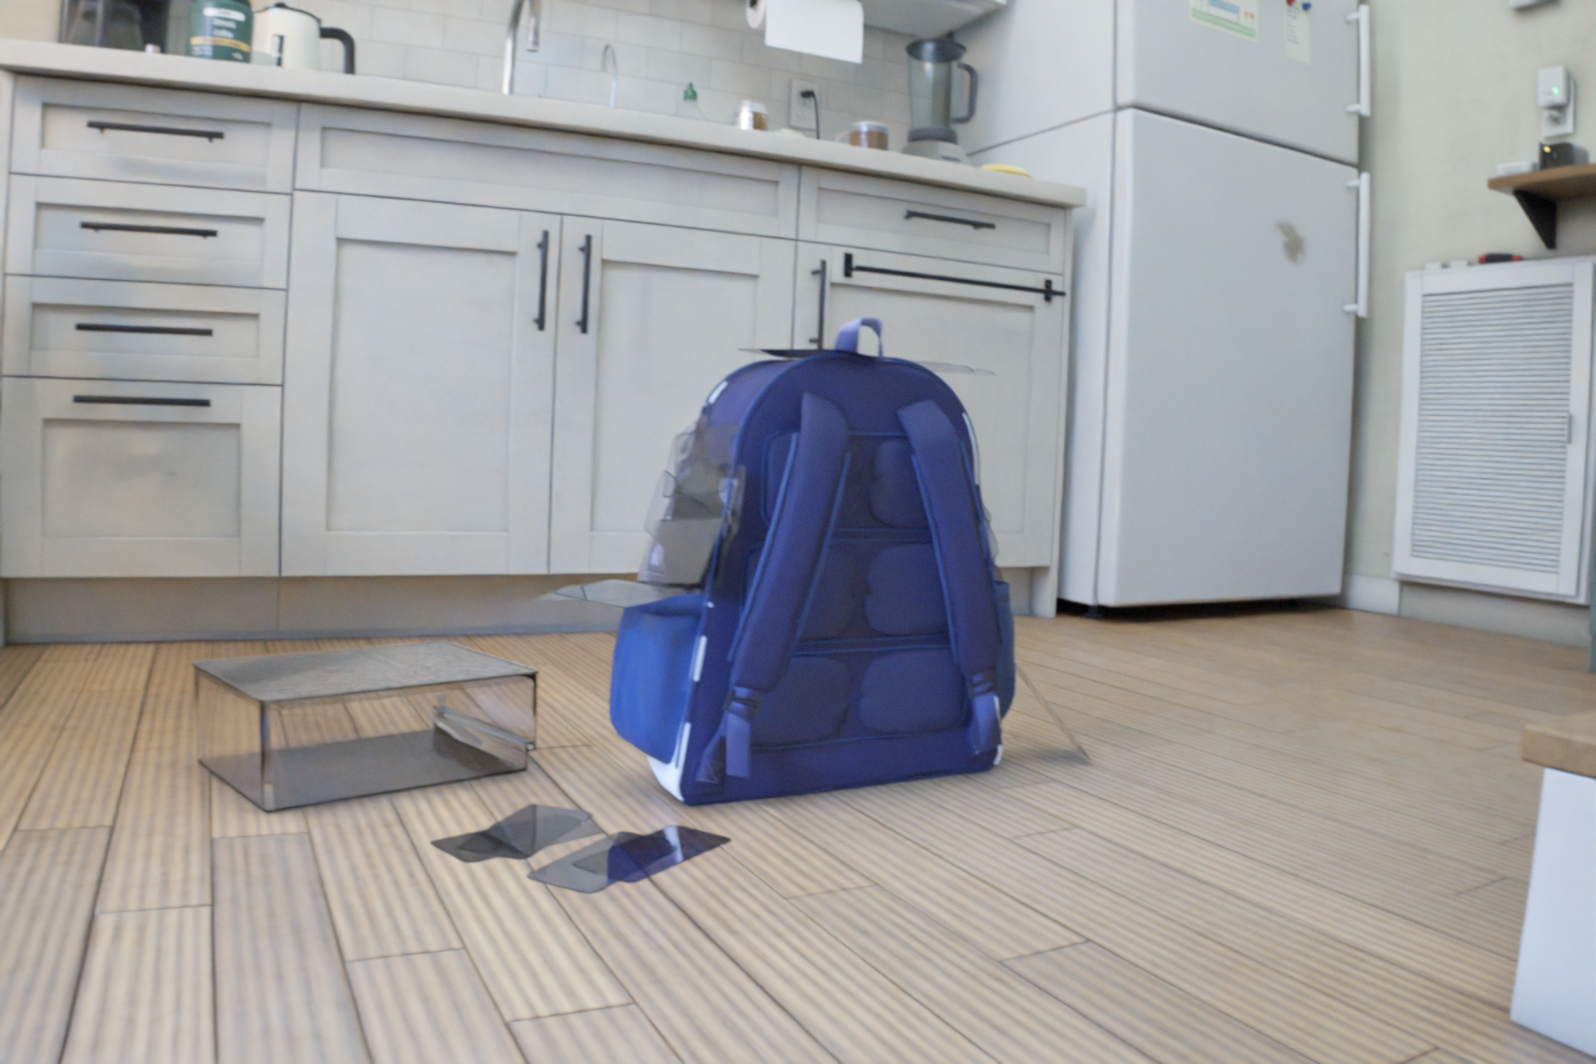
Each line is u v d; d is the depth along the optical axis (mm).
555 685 1665
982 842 1069
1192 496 2527
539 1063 642
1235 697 1747
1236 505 2591
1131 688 1799
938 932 860
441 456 1944
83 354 1672
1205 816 1156
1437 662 2087
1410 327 2631
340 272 1848
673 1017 710
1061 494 2523
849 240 2253
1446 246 2604
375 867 927
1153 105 2415
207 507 1779
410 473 1922
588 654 1912
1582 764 672
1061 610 2664
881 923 874
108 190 1670
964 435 1264
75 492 1686
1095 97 2482
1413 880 968
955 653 1233
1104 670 1944
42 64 1578
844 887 947
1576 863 671
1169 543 2504
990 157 2825
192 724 1319
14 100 1607
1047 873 990
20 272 1621
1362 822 1134
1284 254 2617
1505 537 2420
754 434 1147
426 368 1923
